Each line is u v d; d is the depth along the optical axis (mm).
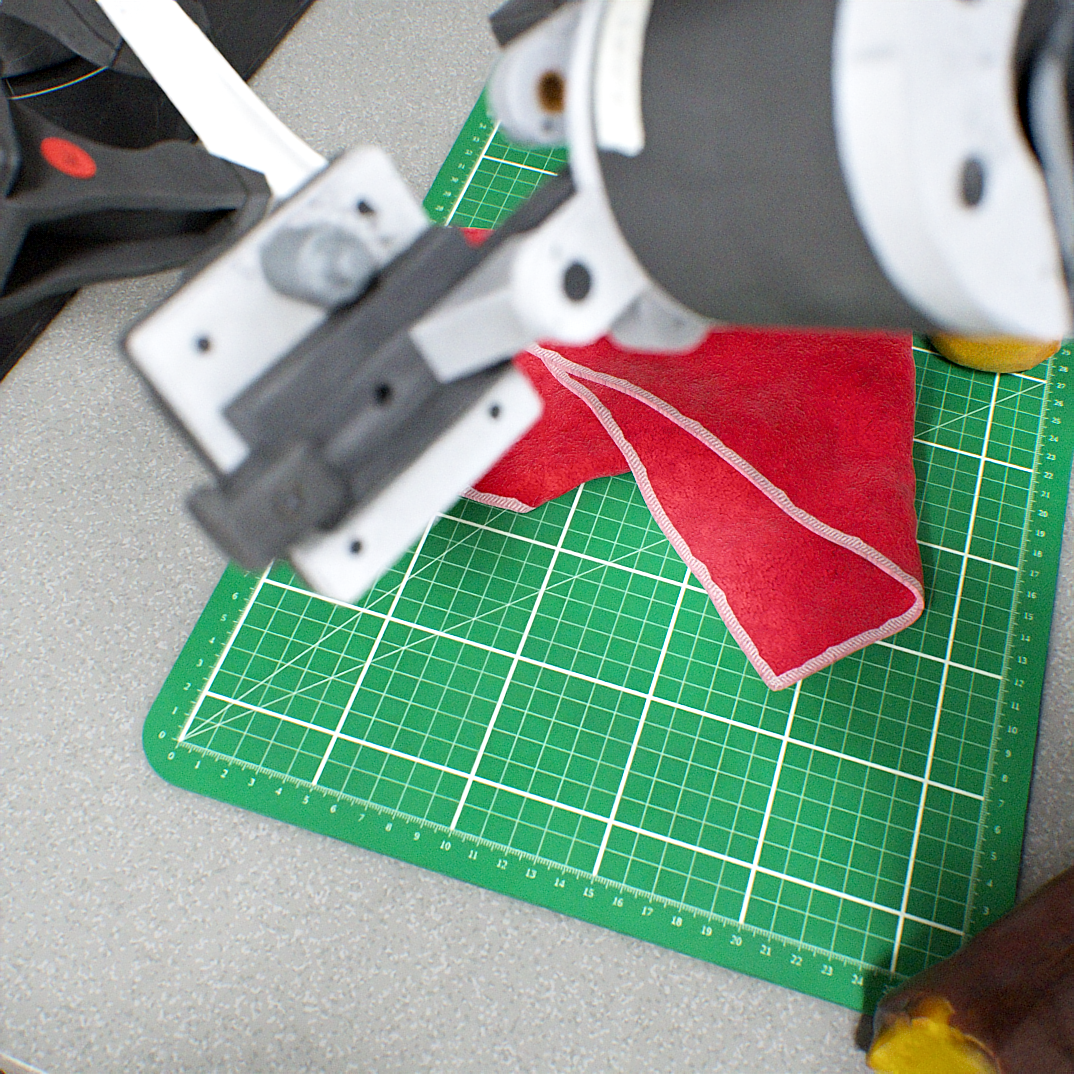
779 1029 448
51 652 514
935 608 536
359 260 171
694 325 197
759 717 507
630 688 511
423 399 187
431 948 458
